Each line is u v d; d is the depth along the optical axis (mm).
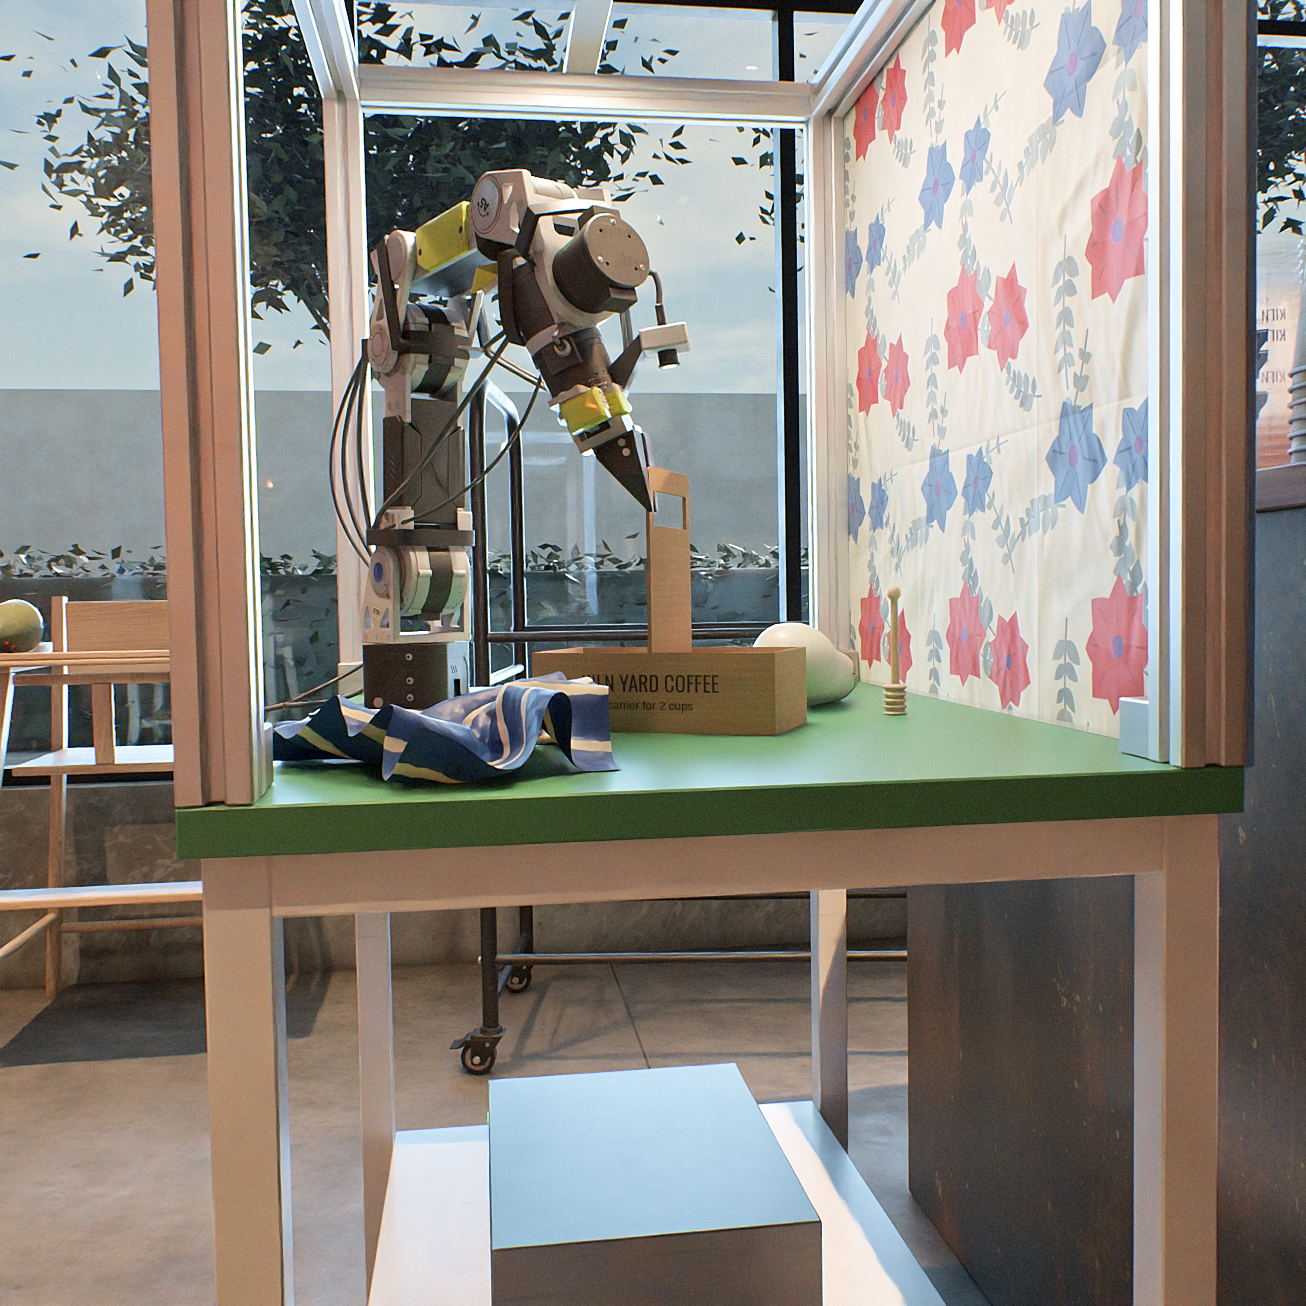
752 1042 2466
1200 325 735
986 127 1104
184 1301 1590
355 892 693
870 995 2739
